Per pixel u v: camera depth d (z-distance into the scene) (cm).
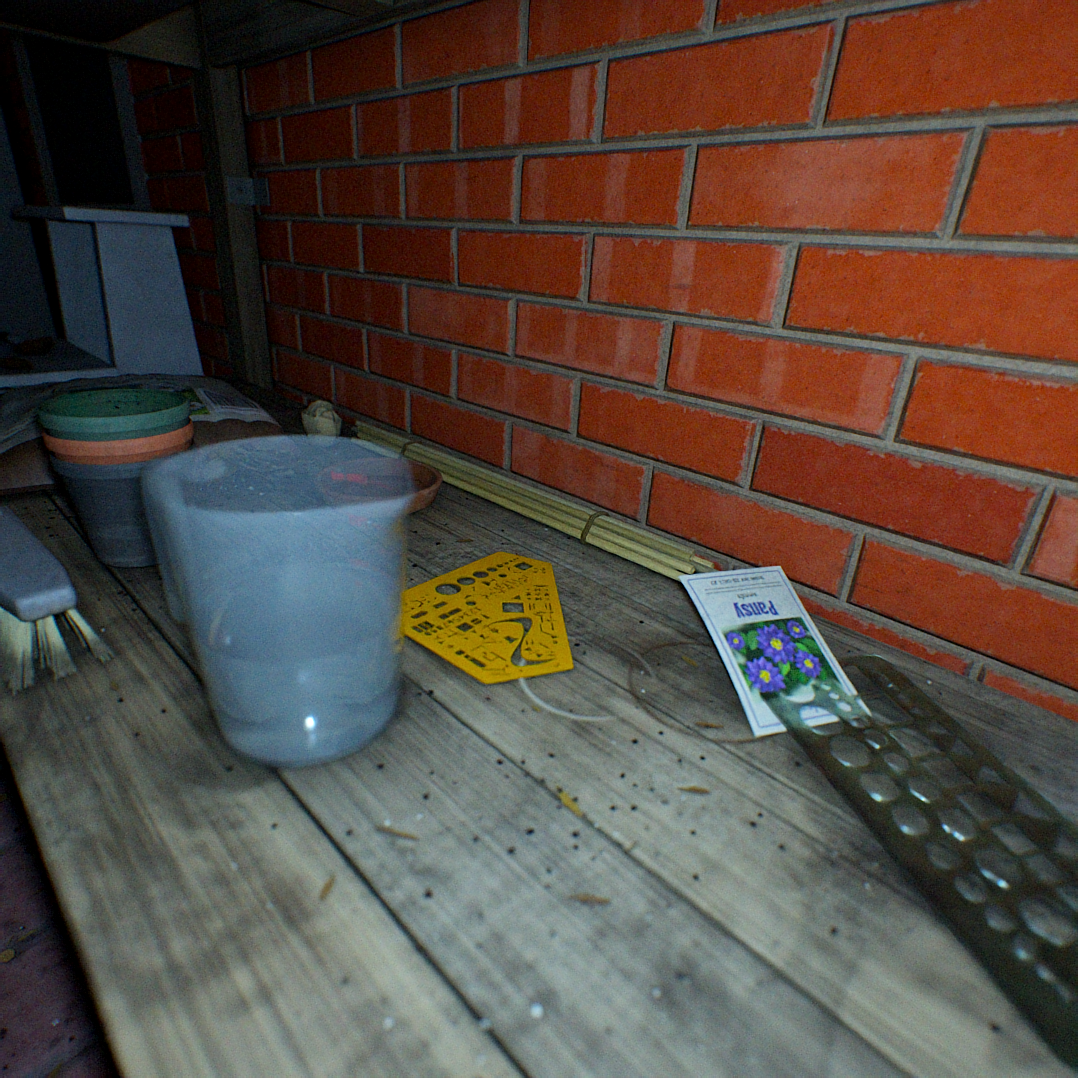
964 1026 23.8
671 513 65.1
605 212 61.4
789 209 49.9
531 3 61.2
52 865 27.6
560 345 69.7
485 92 67.9
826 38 45.3
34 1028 42.7
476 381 80.9
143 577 50.2
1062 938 27.2
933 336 45.4
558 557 57.7
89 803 30.6
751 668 40.3
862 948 26.3
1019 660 46.8
